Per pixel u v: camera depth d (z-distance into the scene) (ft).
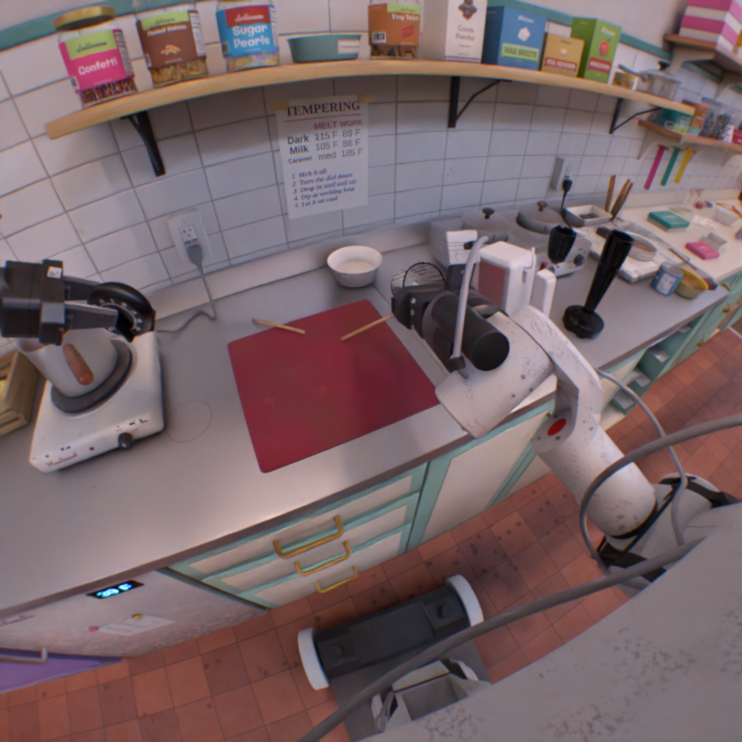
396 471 1.856
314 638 3.161
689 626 0.171
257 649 3.418
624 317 2.627
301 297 2.764
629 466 0.956
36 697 2.675
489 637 3.492
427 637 3.053
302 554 2.320
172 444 1.889
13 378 1.910
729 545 0.224
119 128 1.660
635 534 0.944
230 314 2.650
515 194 3.450
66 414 1.732
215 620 2.922
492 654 3.362
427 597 3.322
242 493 1.708
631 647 0.180
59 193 1.720
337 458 1.846
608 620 0.219
